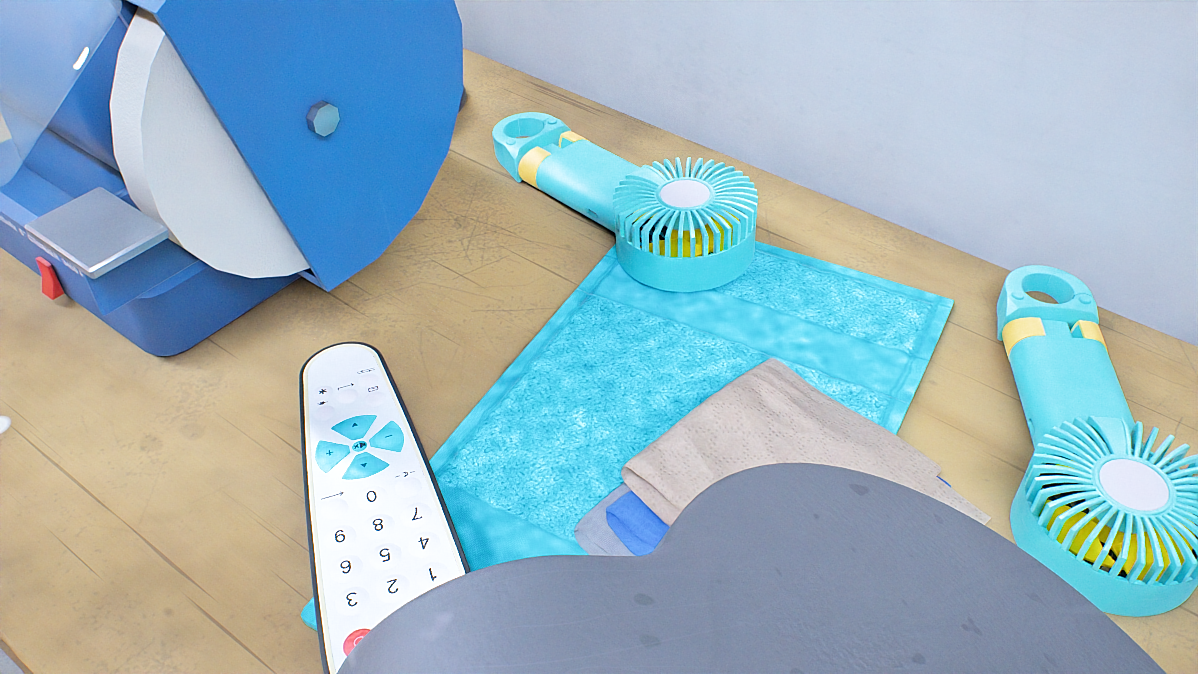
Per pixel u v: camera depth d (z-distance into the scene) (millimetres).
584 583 66
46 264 530
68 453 474
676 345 522
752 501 82
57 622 410
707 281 542
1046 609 90
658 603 68
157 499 455
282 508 452
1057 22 497
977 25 523
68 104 425
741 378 480
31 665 397
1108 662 87
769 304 545
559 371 508
